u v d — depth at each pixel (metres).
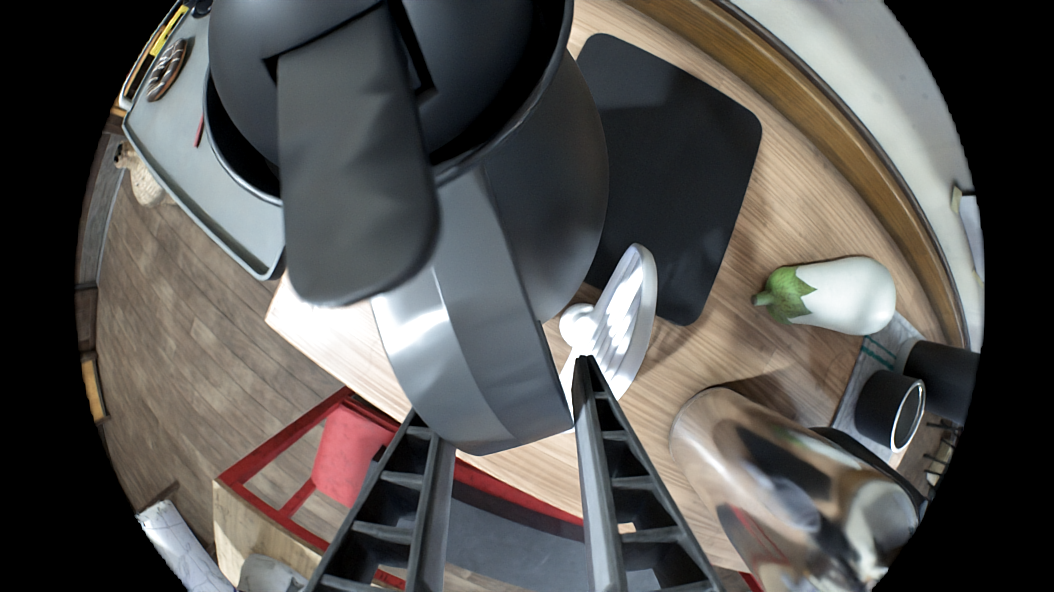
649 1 0.290
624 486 0.072
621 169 0.320
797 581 0.111
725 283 0.329
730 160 0.321
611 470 0.091
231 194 0.376
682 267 0.325
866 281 0.263
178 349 1.161
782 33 0.240
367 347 0.326
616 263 0.324
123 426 1.171
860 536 0.096
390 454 0.076
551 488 0.336
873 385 0.316
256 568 0.432
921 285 0.334
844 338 0.336
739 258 0.329
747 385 0.335
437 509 0.069
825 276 0.281
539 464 0.335
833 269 0.283
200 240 1.141
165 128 0.364
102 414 1.045
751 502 0.179
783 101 0.301
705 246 0.324
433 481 0.072
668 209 0.322
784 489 0.162
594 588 0.063
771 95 0.306
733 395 0.297
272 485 1.198
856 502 0.115
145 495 1.197
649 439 0.336
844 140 0.278
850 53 0.196
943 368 0.236
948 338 0.332
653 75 0.315
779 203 0.327
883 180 0.272
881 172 0.267
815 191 0.327
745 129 0.319
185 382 1.168
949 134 0.137
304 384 1.187
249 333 1.166
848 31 0.175
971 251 0.194
